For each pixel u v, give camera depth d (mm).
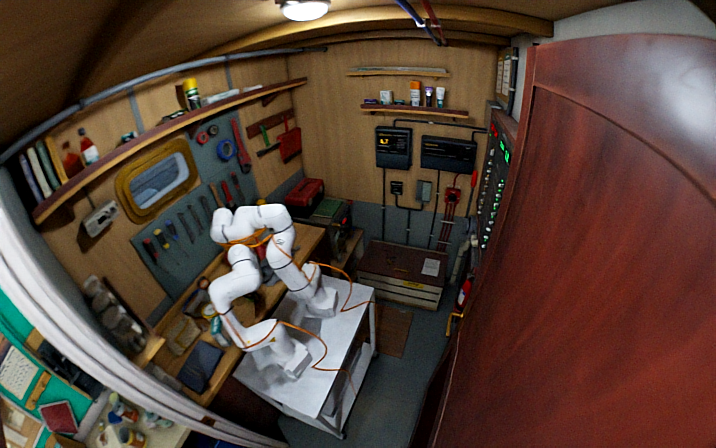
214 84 1050
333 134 1805
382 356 1731
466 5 434
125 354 454
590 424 90
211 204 1227
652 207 89
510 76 837
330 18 567
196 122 920
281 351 804
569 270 210
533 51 333
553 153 292
